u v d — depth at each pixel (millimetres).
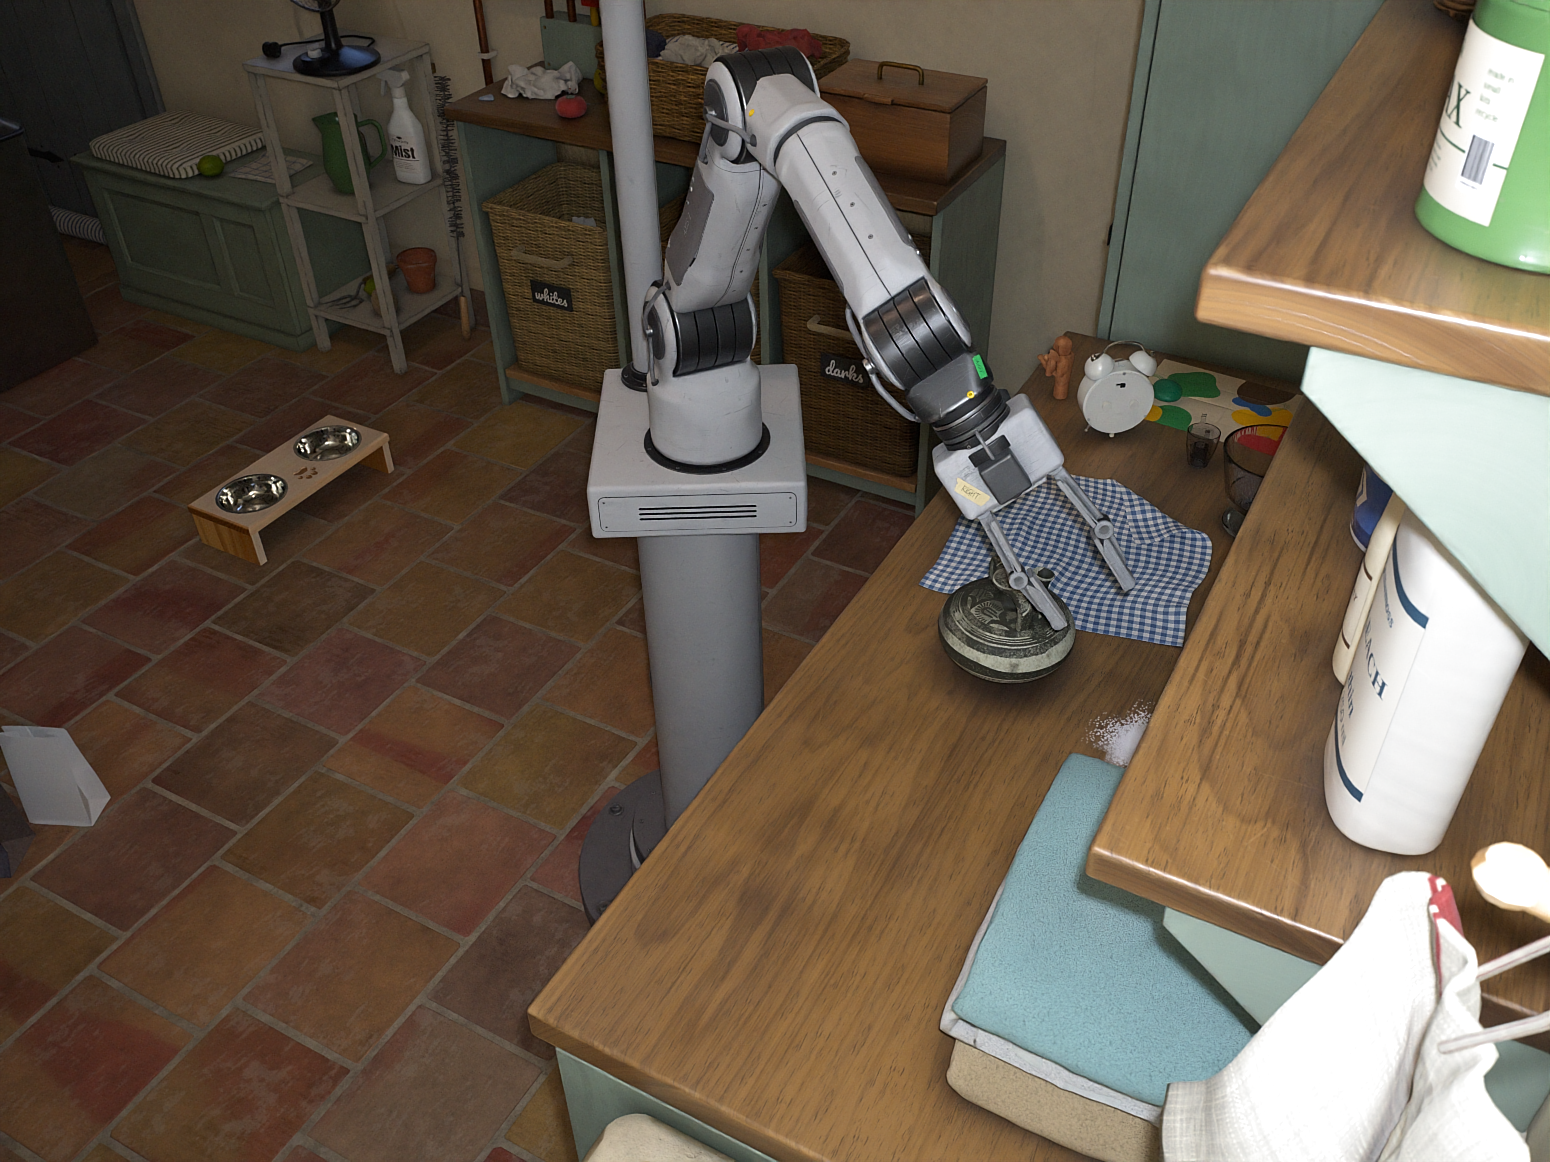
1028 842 1036
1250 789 716
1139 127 1755
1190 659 798
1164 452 1703
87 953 2214
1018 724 1325
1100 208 2826
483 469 3330
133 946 2223
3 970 2190
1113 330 1931
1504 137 463
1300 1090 500
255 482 3133
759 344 3071
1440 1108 399
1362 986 485
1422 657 605
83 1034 2095
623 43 1597
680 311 1593
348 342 3859
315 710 2662
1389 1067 487
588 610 2892
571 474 3307
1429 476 497
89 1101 2005
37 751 2342
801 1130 994
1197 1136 556
